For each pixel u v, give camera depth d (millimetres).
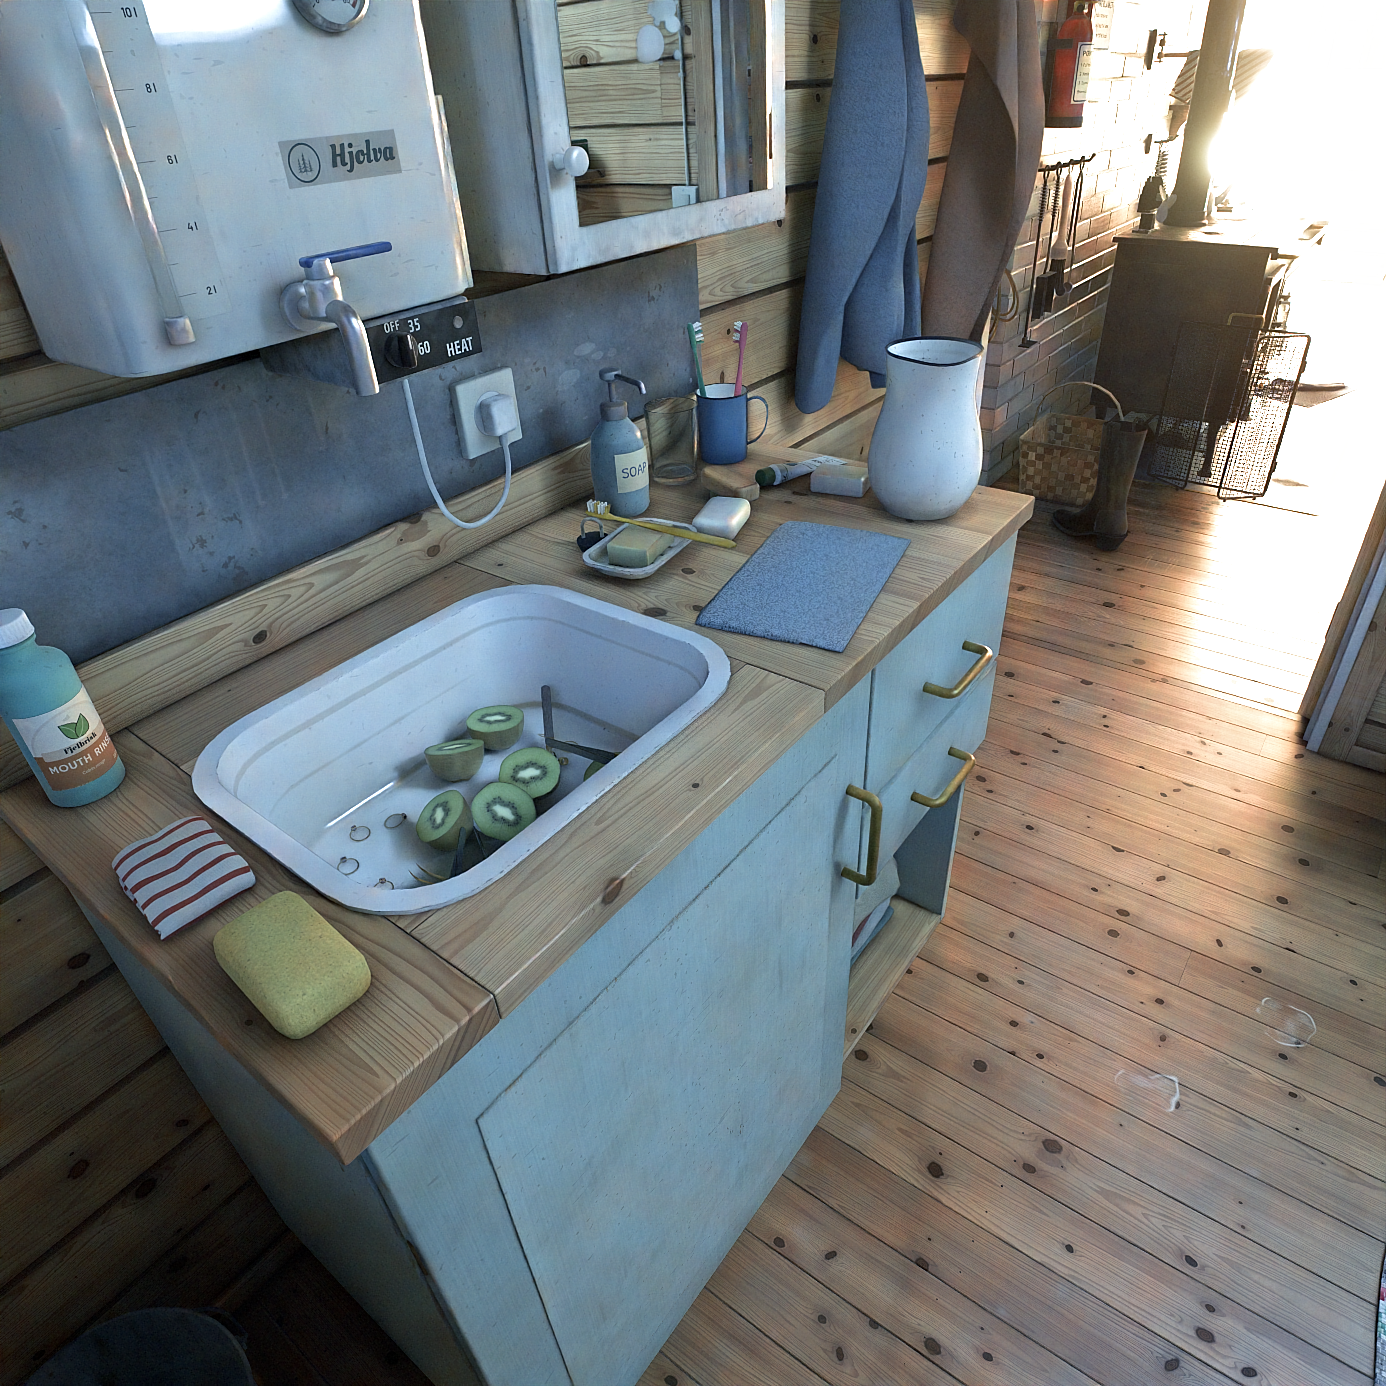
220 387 792
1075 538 2948
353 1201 646
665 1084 808
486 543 1088
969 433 1024
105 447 733
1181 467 3404
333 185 656
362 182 673
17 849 791
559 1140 686
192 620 829
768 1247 1209
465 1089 572
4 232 611
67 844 682
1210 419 3216
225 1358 969
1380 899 1636
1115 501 2769
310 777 843
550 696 972
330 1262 1046
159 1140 1006
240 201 609
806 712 781
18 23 487
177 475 786
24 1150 878
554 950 586
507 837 828
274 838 670
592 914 609
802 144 1381
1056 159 2838
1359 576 1878
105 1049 919
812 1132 1342
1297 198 5929
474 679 974
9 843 784
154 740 791
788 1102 1118
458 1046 536
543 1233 713
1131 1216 1211
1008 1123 1334
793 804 840
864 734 934
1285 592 2589
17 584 711
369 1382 1096
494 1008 553
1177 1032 1442
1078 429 3337
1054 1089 1374
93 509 740
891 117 1304
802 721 780
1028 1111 1348
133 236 564
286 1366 1113
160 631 811
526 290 1028
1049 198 2943
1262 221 3308
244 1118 831
